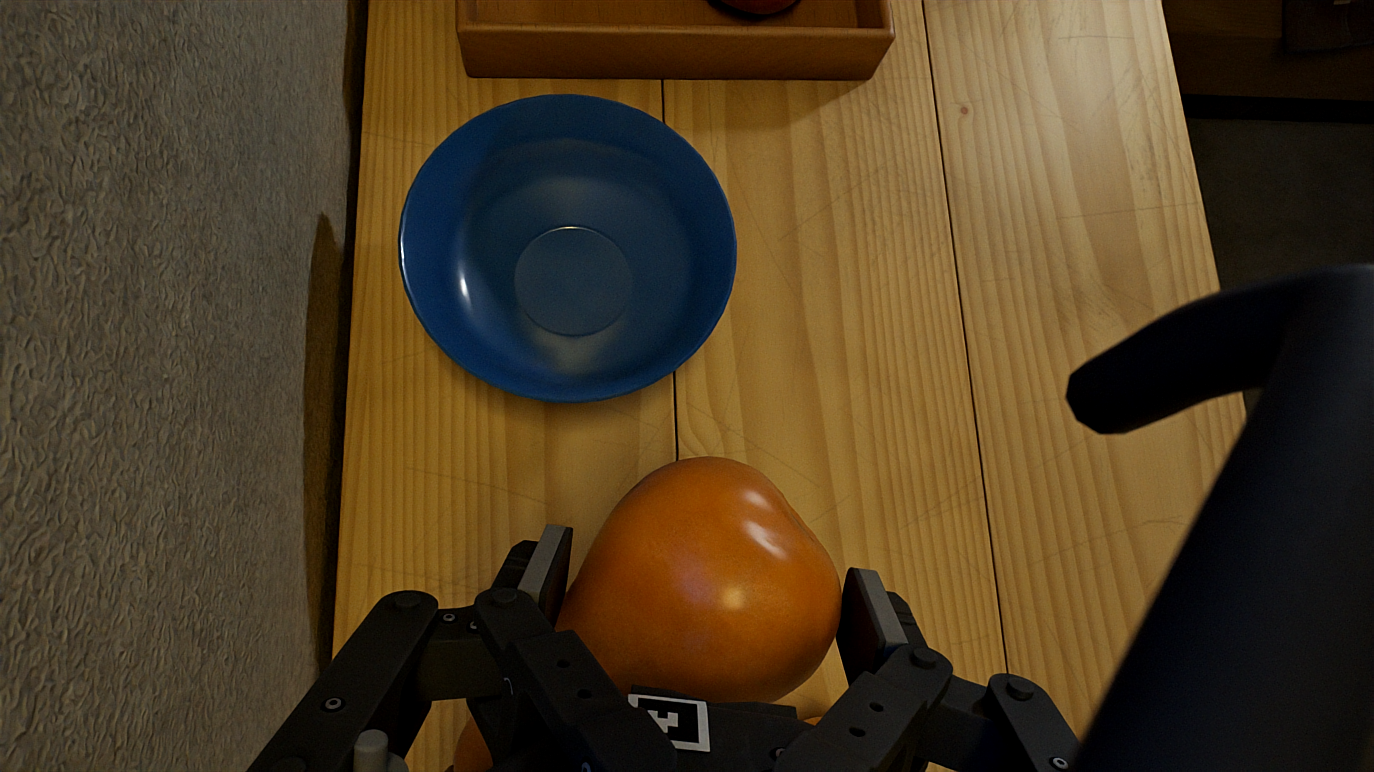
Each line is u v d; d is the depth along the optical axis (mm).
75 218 212
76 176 213
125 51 237
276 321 353
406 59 486
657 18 506
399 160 470
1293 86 1432
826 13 522
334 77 443
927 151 517
